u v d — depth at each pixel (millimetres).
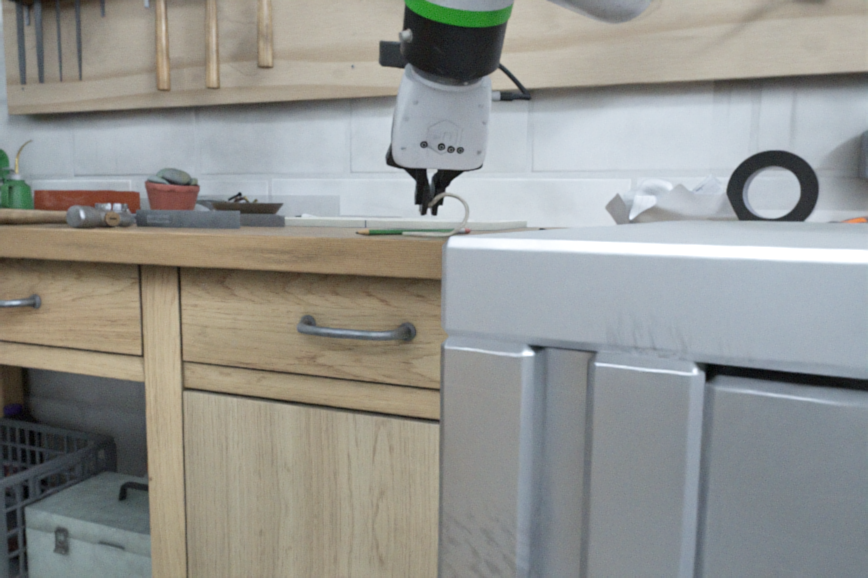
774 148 1174
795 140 1162
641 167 1255
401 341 760
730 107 1192
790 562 90
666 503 95
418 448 766
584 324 97
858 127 1128
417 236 772
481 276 104
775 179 1178
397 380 767
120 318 903
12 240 889
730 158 1201
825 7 1092
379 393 784
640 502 96
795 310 85
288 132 1510
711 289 89
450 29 609
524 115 1320
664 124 1233
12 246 890
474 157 730
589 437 99
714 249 90
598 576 100
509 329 103
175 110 1610
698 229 176
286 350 816
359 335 729
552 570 111
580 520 108
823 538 88
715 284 89
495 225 1041
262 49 1398
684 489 93
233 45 1489
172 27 1541
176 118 1611
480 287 104
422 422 763
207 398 865
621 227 188
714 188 873
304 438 819
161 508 911
